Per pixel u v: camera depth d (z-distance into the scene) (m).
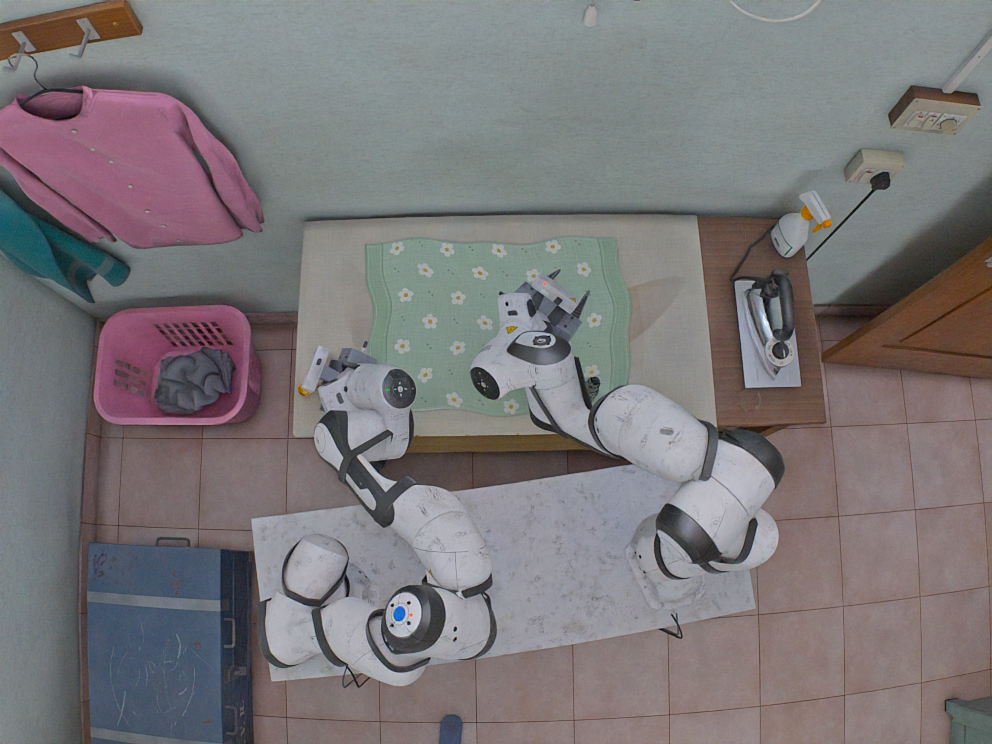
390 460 2.391
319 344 1.653
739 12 0.986
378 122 1.352
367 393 1.338
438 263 1.695
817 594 2.270
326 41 1.111
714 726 2.175
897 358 2.314
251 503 2.359
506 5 1.044
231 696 2.006
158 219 1.550
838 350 2.310
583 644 2.247
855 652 2.219
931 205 1.655
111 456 2.397
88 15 0.959
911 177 1.525
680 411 1.044
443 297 1.675
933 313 1.882
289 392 2.447
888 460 2.371
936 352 2.214
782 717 2.175
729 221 1.730
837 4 1.003
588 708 2.198
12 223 1.422
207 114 1.288
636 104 1.303
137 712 1.897
